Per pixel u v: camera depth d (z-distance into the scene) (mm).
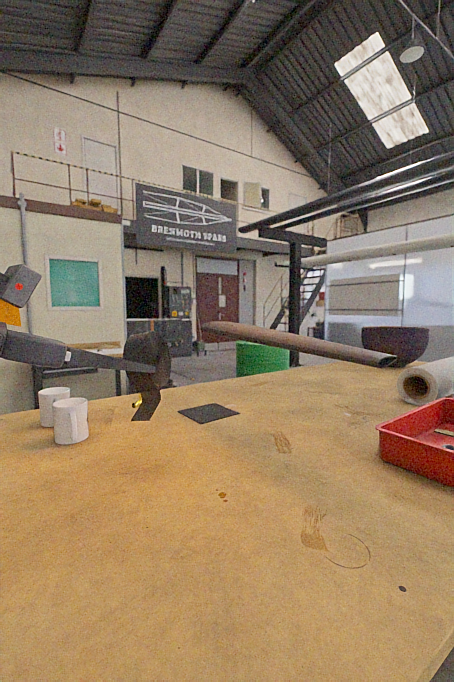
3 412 2849
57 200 6580
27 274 331
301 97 8327
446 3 5659
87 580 393
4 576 400
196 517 511
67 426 781
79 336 3153
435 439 800
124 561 423
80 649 314
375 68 7036
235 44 7007
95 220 3143
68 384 3133
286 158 10023
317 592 376
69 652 311
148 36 6047
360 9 6186
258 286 9809
